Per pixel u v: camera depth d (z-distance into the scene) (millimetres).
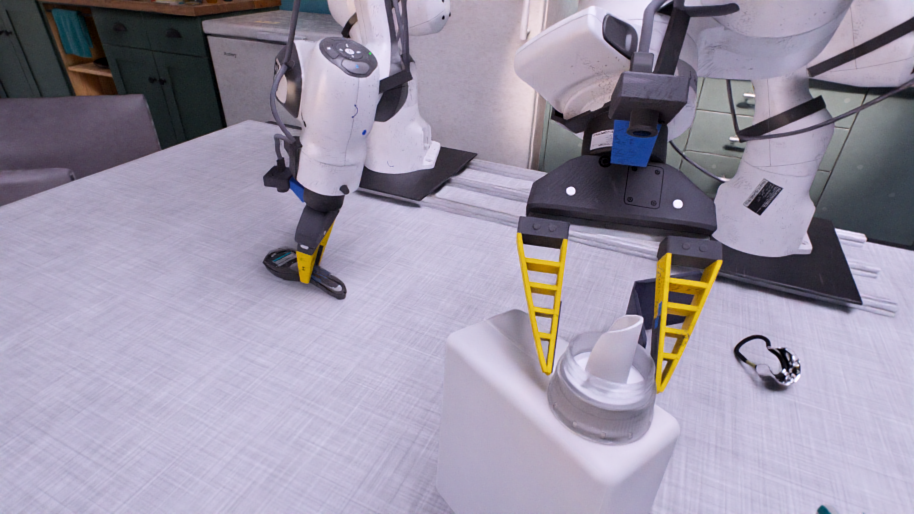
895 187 1576
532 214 333
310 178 637
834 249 872
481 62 1850
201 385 604
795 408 599
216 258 843
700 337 704
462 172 1188
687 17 314
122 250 857
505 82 1850
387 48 692
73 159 1598
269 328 696
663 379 295
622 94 269
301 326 701
